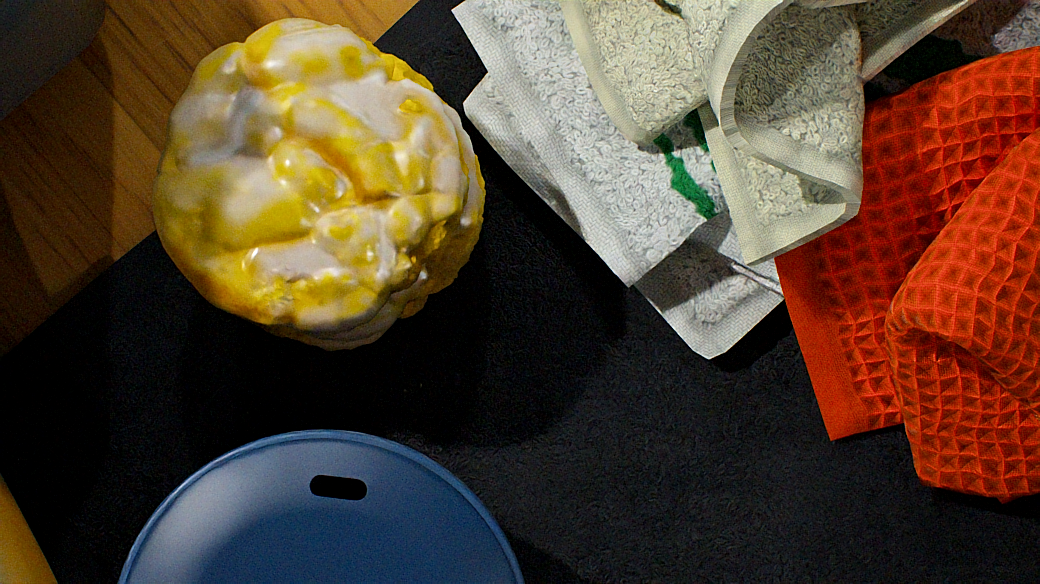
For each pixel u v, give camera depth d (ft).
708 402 2.265
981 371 2.169
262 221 2.070
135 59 2.285
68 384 2.266
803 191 2.105
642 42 2.147
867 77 2.112
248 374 2.266
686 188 2.175
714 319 2.240
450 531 1.832
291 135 2.086
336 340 2.169
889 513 2.263
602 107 2.212
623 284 2.267
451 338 2.266
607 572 2.262
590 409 2.265
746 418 2.264
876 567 2.262
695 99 2.116
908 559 2.262
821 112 2.051
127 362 2.266
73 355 2.266
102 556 2.263
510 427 2.264
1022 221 2.088
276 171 2.078
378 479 1.833
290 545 1.826
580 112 2.215
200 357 2.266
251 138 2.080
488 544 1.838
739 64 1.987
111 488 2.264
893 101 2.132
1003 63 2.110
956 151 2.128
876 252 2.164
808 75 2.050
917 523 2.262
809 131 2.046
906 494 2.263
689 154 2.175
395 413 2.265
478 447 2.264
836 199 2.083
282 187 2.073
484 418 2.265
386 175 2.076
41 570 2.165
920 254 2.162
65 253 2.281
